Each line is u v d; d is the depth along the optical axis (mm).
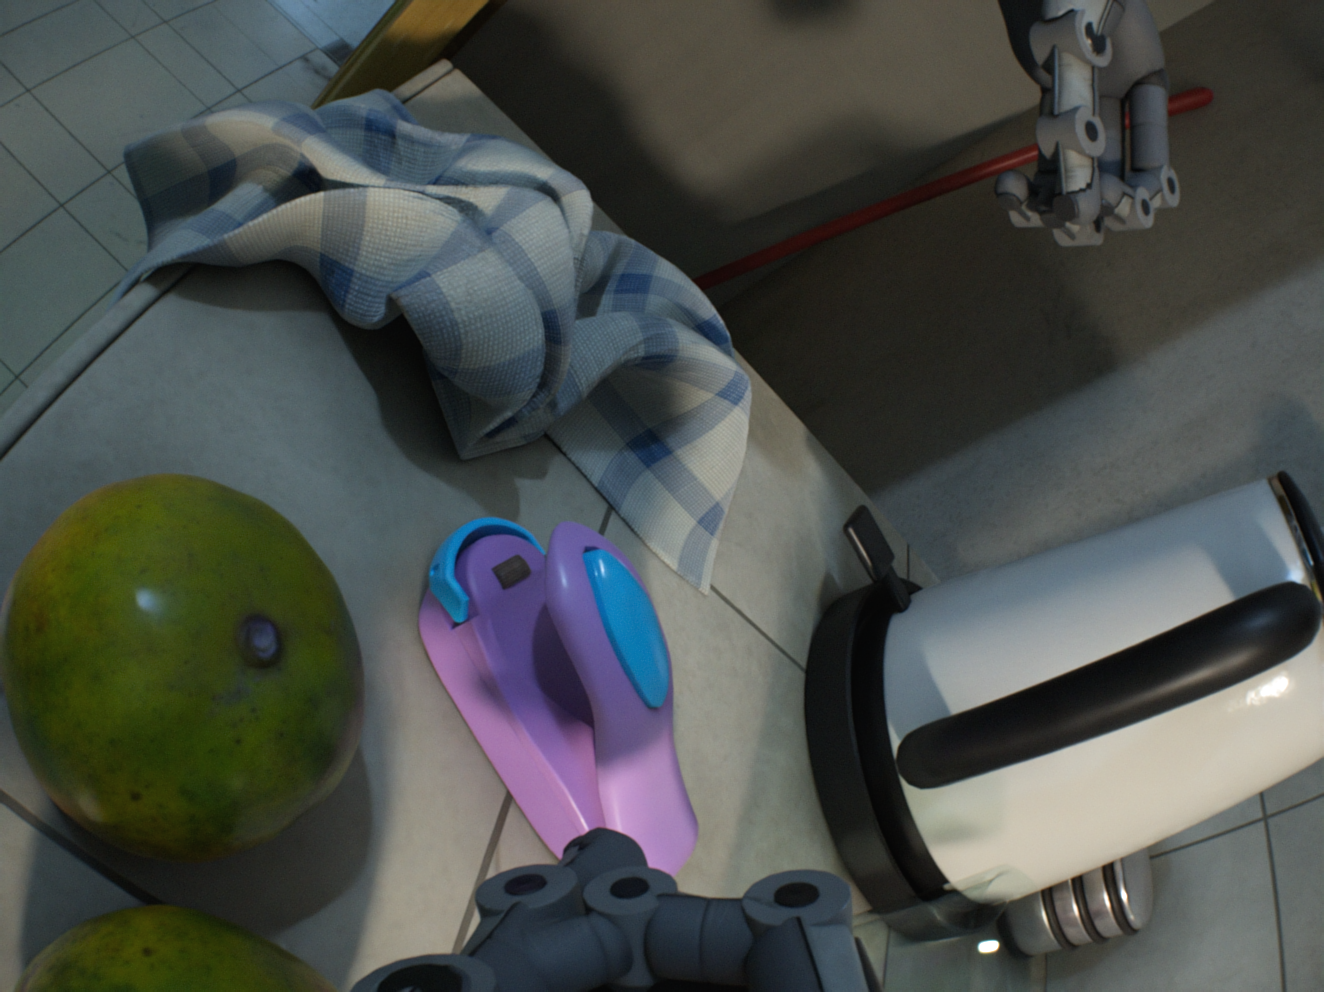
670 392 340
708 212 1642
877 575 380
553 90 1529
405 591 247
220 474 216
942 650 349
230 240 223
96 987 101
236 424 225
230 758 132
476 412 275
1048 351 893
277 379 242
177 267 228
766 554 400
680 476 350
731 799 311
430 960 110
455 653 234
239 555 146
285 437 237
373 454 259
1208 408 661
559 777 229
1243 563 274
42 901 135
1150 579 300
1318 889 344
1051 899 407
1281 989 321
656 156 1584
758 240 1660
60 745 120
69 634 122
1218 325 708
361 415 261
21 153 1044
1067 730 242
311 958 176
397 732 224
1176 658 222
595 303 348
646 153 1584
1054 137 253
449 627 233
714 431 348
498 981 109
